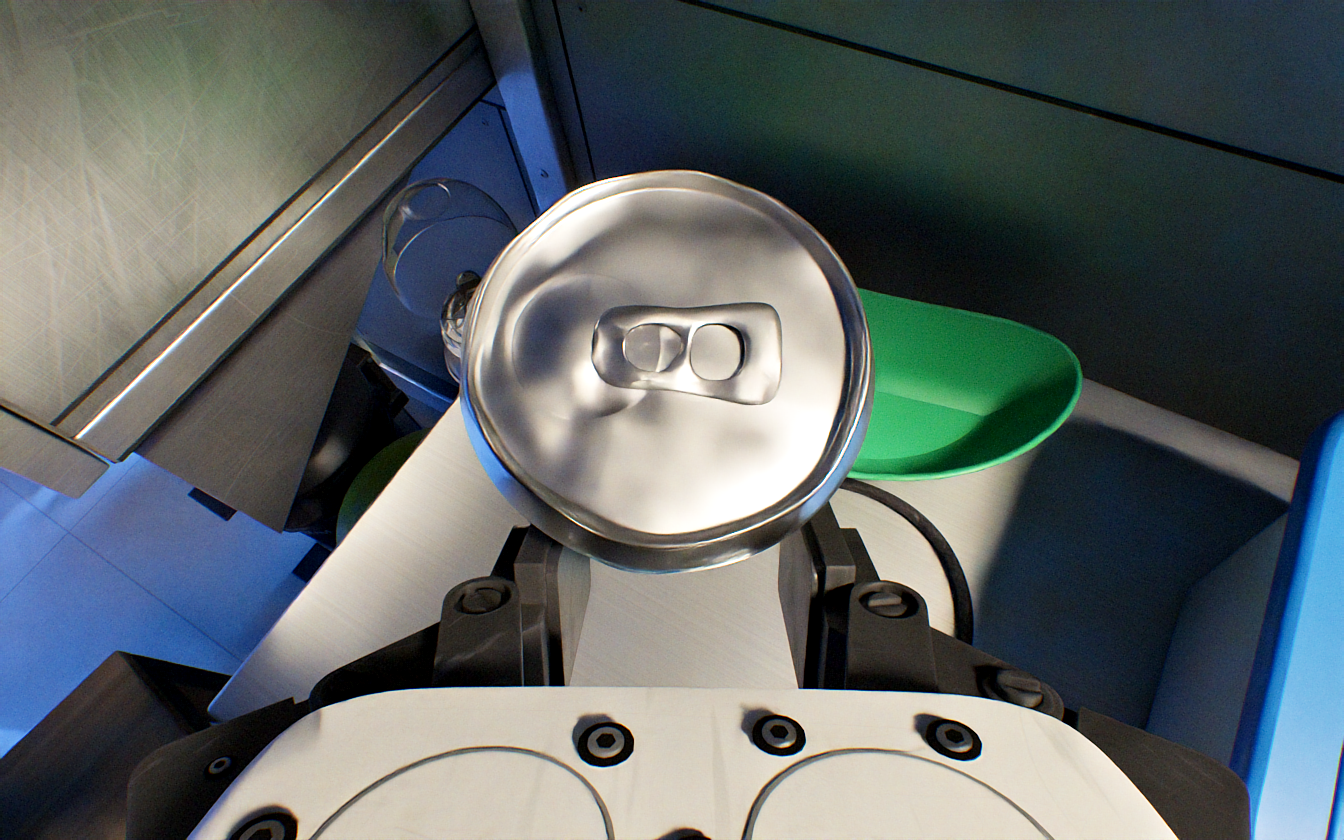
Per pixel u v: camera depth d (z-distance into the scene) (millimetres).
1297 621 222
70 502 1406
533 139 515
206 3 311
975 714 81
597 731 76
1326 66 255
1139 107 298
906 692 85
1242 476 381
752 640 359
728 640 360
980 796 69
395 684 103
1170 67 280
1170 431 396
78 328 321
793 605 141
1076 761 75
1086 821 67
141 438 369
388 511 408
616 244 118
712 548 108
